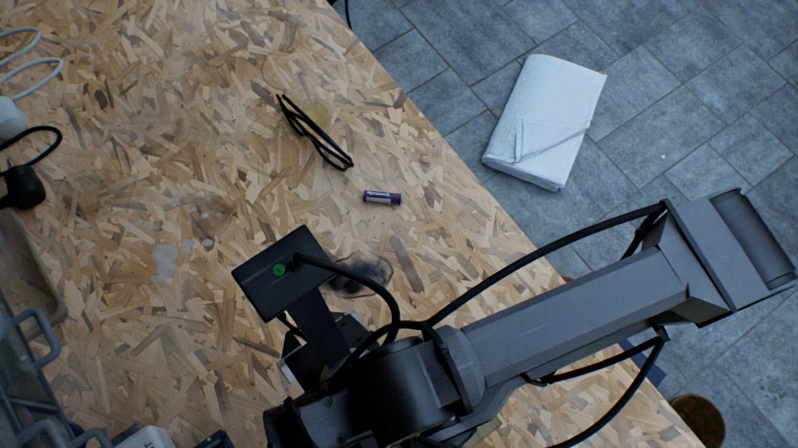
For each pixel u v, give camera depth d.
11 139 0.806
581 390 0.707
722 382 1.667
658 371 1.445
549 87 1.917
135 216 0.776
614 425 0.694
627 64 2.058
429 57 2.050
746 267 0.420
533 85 1.928
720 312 0.415
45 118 0.826
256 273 0.448
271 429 0.431
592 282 0.414
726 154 1.936
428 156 0.818
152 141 0.817
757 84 2.040
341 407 0.419
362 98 0.850
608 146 1.936
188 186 0.793
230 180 0.798
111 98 0.840
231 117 0.833
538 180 1.837
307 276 0.455
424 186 0.801
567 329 0.403
